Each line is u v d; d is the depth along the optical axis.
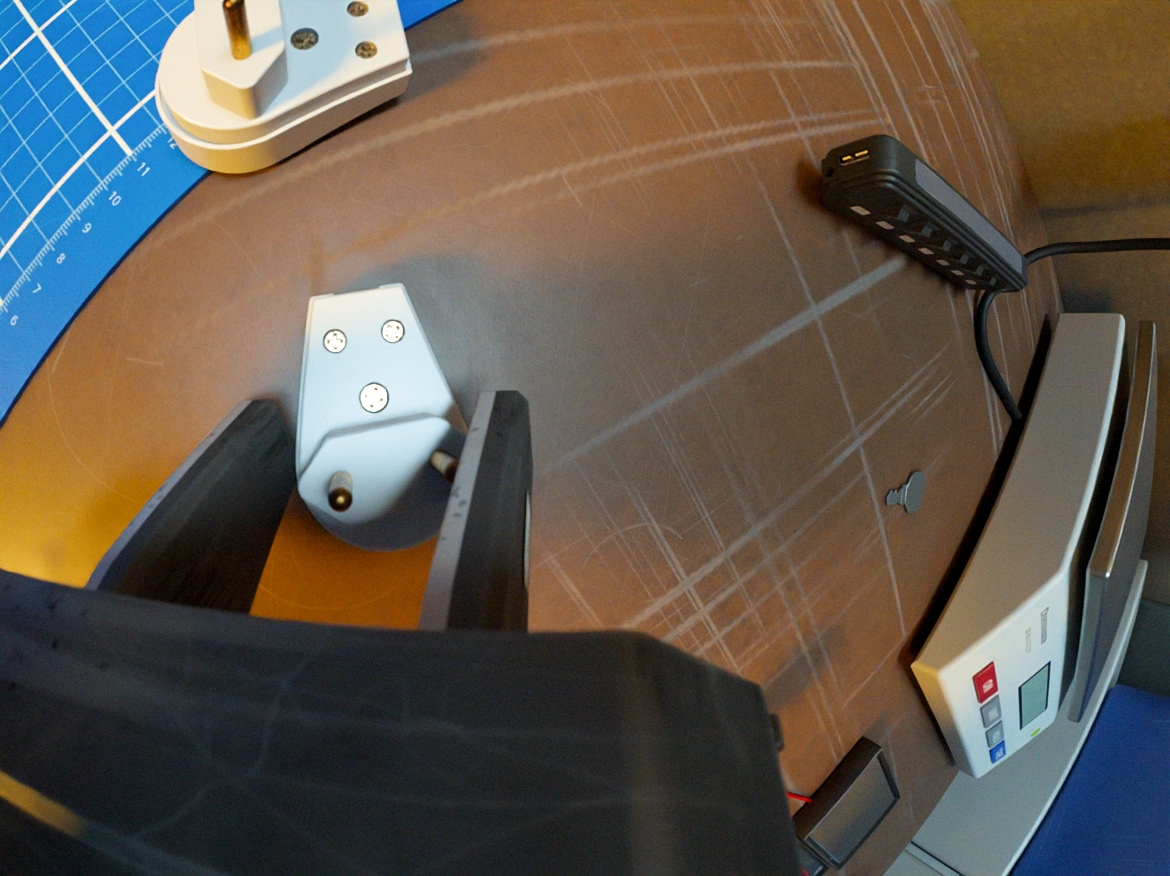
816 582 0.206
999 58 0.252
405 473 0.093
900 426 0.223
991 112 0.266
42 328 0.078
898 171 0.140
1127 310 0.304
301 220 0.108
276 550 0.114
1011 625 0.219
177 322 0.098
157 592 0.056
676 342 0.159
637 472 0.158
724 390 0.170
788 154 0.173
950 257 0.189
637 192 0.147
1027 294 0.303
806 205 0.179
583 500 0.151
